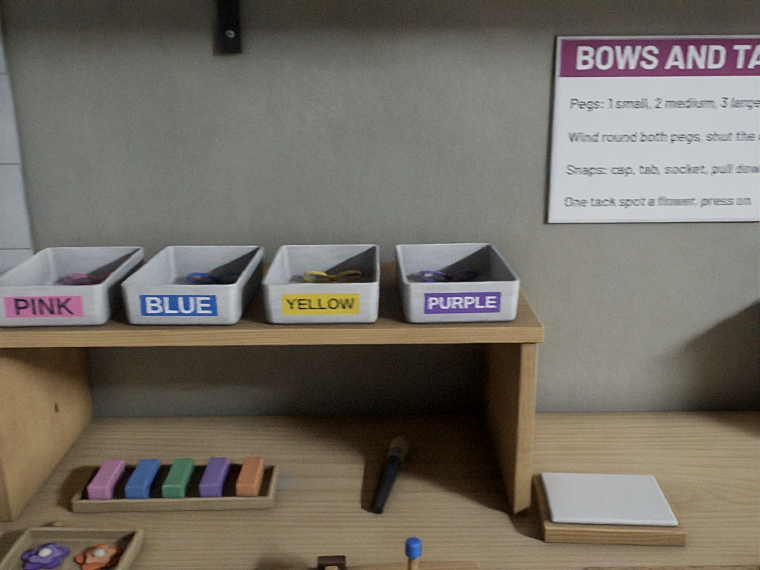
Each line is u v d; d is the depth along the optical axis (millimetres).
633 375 992
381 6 865
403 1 864
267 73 884
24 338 716
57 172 914
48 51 876
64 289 711
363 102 894
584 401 1002
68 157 909
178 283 845
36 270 819
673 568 694
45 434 849
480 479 846
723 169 913
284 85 888
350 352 981
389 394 997
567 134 901
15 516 778
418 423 975
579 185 917
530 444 755
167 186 920
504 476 828
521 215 933
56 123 898
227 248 854
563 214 927
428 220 934
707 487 828
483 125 902
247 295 769
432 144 908
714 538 741
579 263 950
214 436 946
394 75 886
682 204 925
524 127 903
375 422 978
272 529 761
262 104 894
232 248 853
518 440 754
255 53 878
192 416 1004
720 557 714
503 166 916
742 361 988
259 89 889
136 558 718
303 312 719
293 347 978
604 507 753
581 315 969
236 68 883
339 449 913
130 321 725
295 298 715
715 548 726
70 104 892
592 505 757
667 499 777
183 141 905
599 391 998
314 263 859
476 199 927
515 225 936
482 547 731
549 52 880
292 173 917
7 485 764
